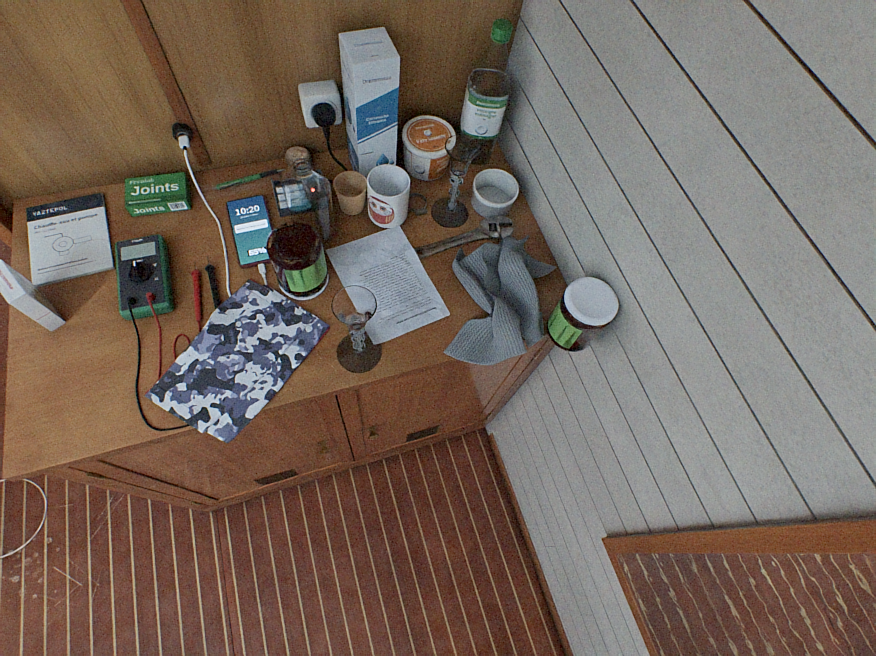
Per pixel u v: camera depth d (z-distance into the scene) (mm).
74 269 799
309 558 1452
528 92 875
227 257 848
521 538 1543
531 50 832
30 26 633
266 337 782
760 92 463
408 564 1475
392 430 1264
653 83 588
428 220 932
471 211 954
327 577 1436
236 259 849
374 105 796
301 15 728
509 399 1363
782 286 489
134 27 669
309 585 1422
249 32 726
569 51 732
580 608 1229
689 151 560
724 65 493
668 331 668
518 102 919
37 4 615
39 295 736
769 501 569
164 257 807
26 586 1345
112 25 662
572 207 825
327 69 820
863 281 416
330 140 957
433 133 926
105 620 1332
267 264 851
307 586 1420
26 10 617
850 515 477
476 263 881
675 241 615
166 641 1327
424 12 784
